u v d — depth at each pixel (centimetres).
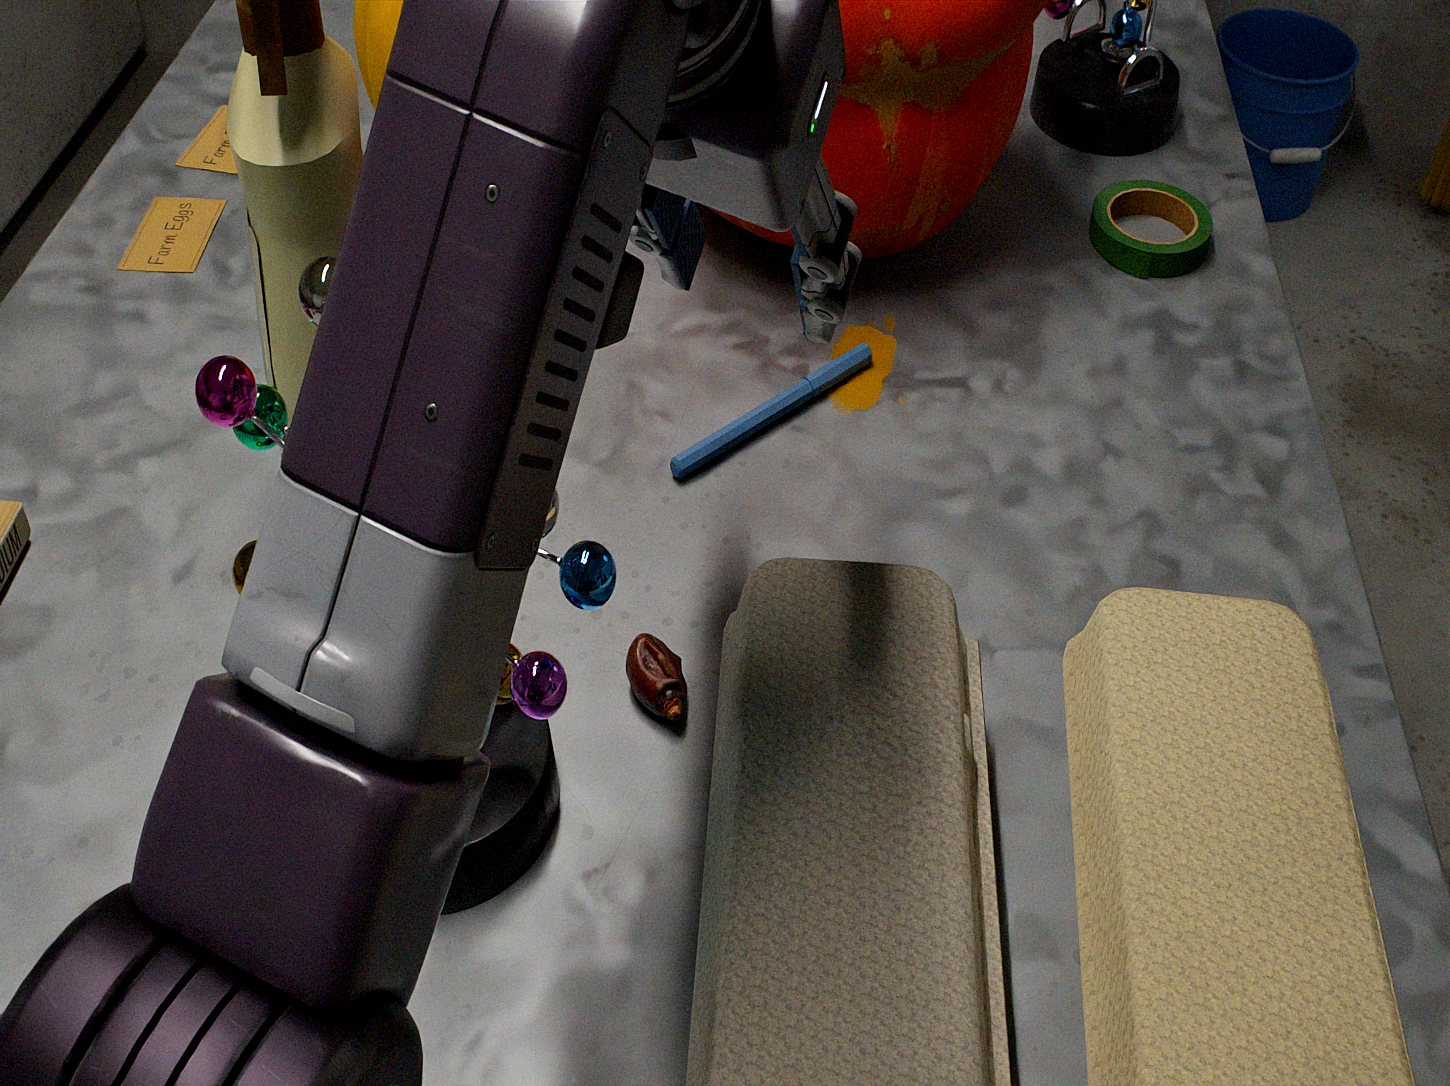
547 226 37.1
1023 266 90.9
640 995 57.4
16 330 84.4
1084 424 80.9
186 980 37.7
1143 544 74.7
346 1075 36.9
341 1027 37.7
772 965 49.8
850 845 53.1
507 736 61.9
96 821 62.2
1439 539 218.0
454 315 37.4
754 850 52.8
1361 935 51.1
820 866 52.4
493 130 37.1
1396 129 291.6
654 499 76.2
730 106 46.6
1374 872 61.9
